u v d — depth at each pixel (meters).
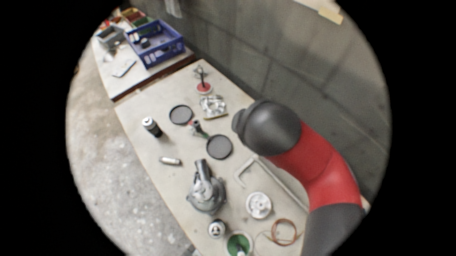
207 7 0.573
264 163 0.531
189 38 0.861
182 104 0.644
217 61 0.780
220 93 0.699
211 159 0.536
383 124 0.314
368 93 0.313
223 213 0.447
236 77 0.733
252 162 0.533
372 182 0.428
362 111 0.351
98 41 0.965
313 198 0.199
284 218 0.440
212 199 0.422
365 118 0.354
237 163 0.530
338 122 0.434
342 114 0.407
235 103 0.670
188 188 0.483
